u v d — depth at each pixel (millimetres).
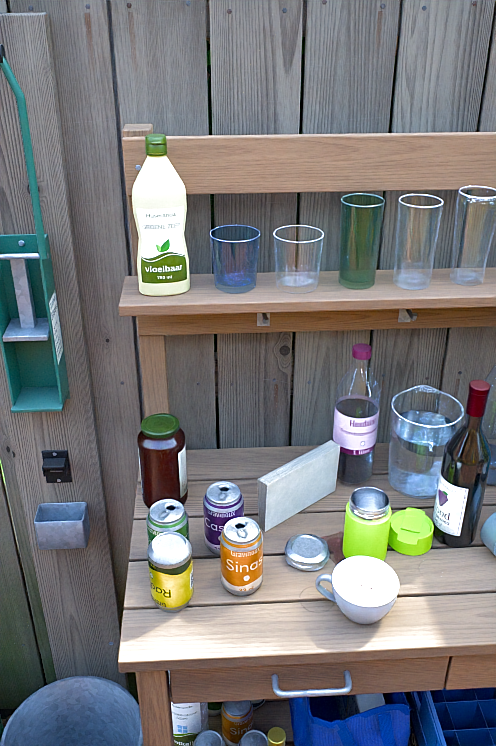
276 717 1632
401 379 1486
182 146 1145
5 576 1686
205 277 1250
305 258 1347
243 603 1156
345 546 1227
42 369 1389
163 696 1129
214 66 1177
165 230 1131
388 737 1352
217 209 1293
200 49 1164
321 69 1189
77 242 1307
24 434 1463
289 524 1308
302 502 1329
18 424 1451
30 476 1514
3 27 1104
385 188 1196
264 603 1159
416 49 1181
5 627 1766
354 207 1305
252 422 1517
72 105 1193
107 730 1754
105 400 1470
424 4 1149
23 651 1810
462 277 1249
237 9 1139
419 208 1312
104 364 1430
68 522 1501
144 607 1148
